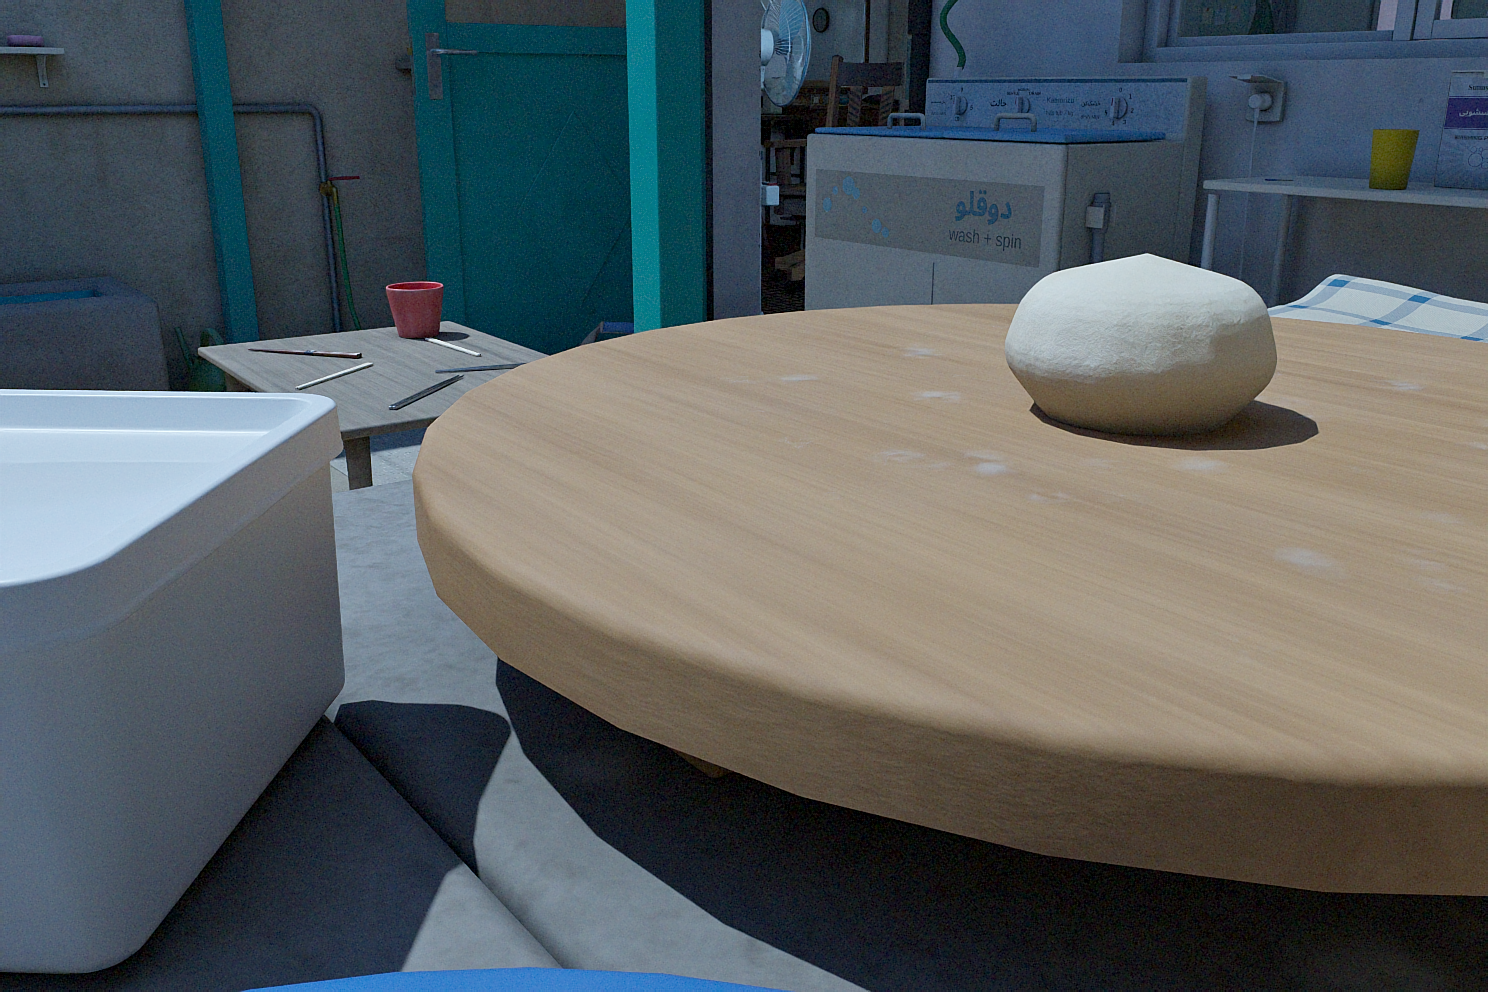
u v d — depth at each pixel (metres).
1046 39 3.063
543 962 0.213
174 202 3.756
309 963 0.211
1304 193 2.290
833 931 0.219
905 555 0.239
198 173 3.777
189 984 0.206
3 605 0.177
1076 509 0.266
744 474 0.289
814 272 3.106
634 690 0.211
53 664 0.184
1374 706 0.181
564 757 0.276
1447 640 0.203
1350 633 0.205
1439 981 0.207
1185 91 2.651
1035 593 0.221
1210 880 0.234
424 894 0.229
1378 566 0.234
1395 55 2.514
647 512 0.263
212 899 0.227
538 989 0.110
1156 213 2.675
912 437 0.320
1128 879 0.234
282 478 0.247
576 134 3.906
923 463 0.298
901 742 0.185
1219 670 0.192
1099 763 0.174
